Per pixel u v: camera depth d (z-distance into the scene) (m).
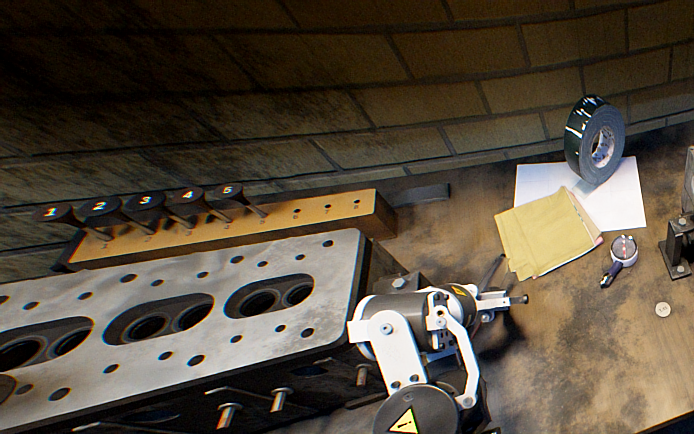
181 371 0.367
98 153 0.607
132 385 0.361
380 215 0.605
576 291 0.582
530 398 0.489
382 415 0.279
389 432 0.280
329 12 0.543
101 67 0.540
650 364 0.515
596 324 0.550
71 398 0.356
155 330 0.420
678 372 0.509
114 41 0.524
